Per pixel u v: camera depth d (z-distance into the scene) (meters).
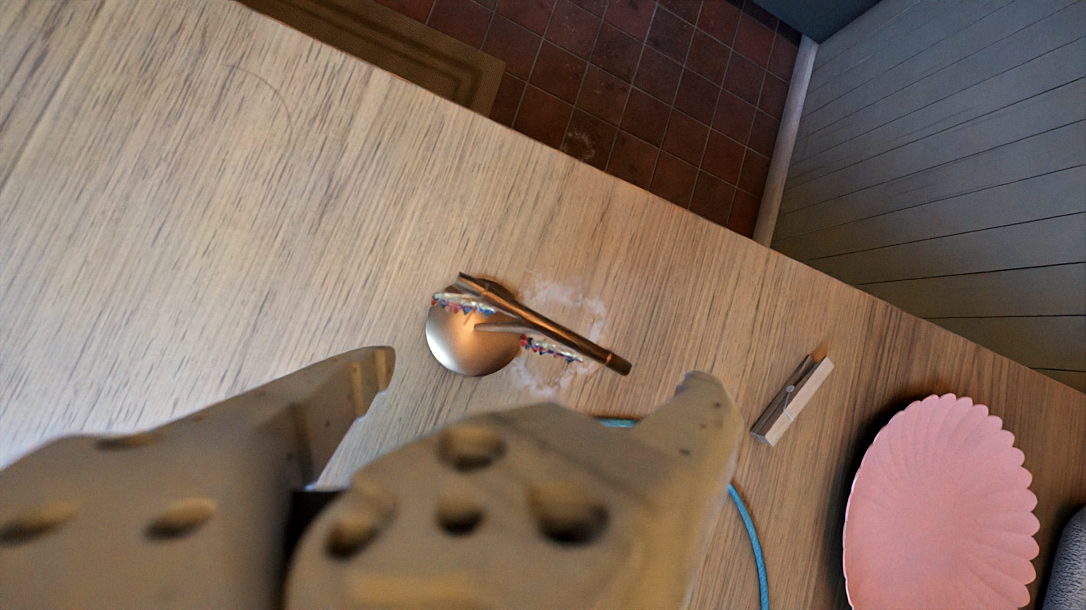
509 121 1.194
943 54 1.009
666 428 0.065
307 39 0.215
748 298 0.287
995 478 0.338
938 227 0.890
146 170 0.193
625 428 0.255
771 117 1.473
